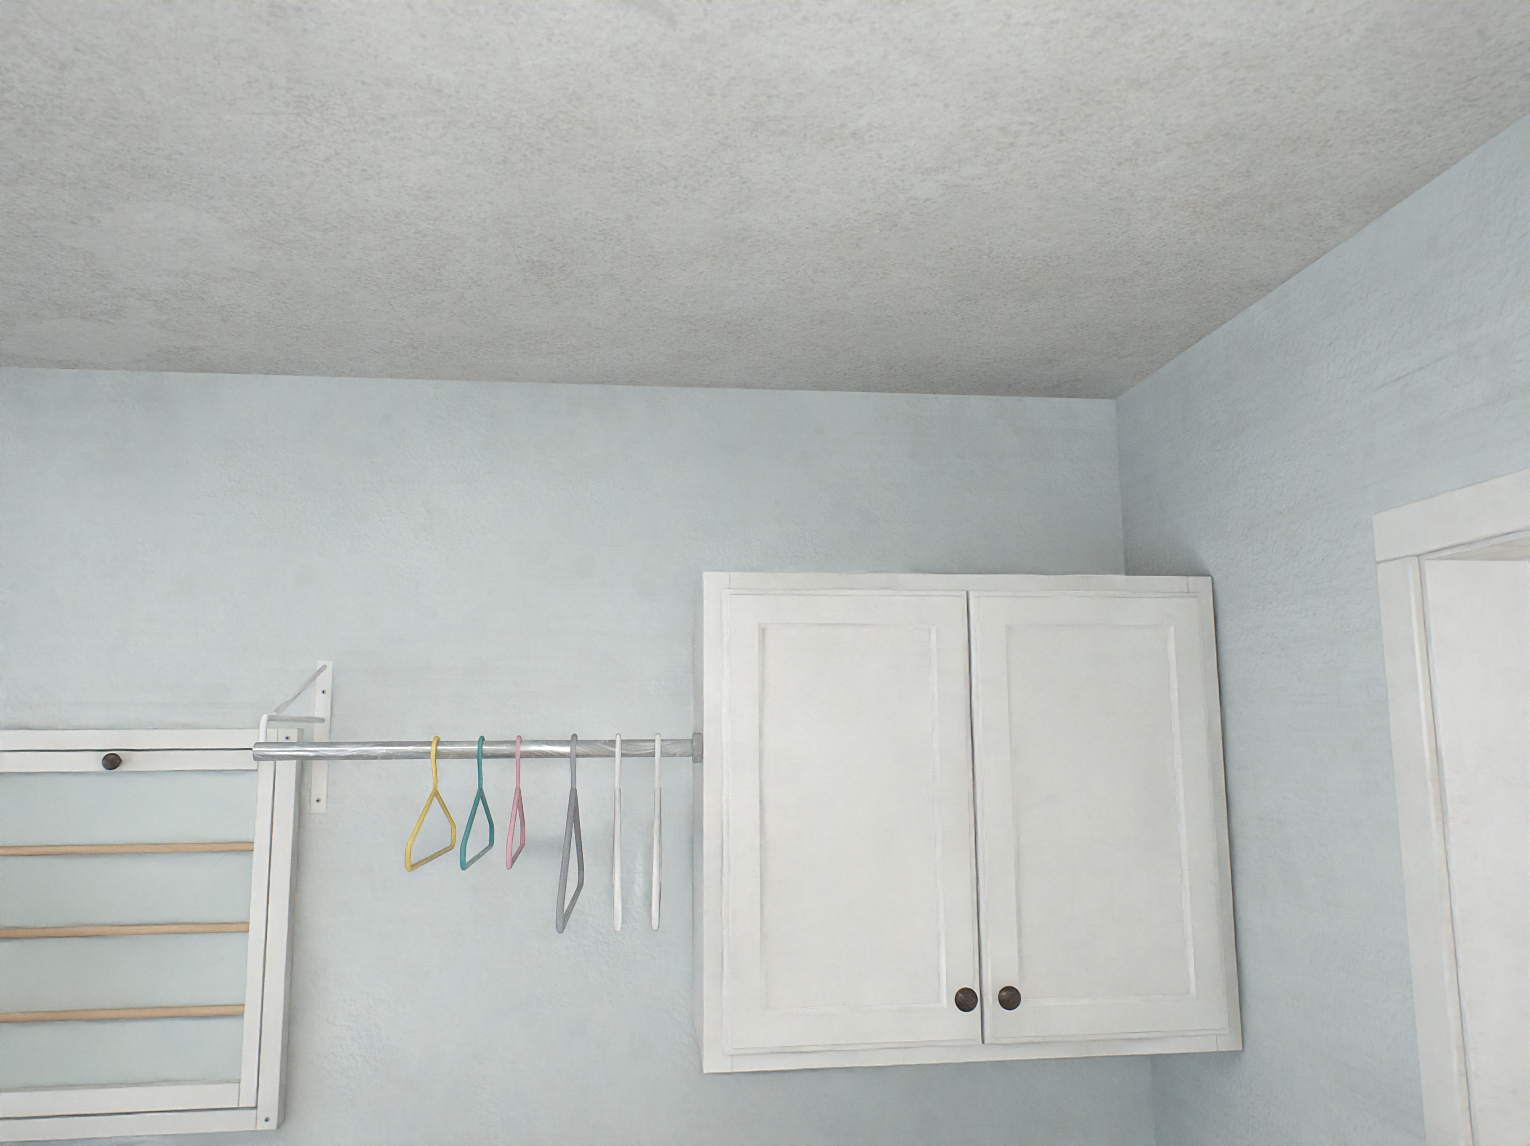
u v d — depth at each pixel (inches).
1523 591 49.03
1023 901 61.54
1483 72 40.51
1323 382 55.93
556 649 72.87
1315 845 56.20
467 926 69.78
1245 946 62.47
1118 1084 73.10
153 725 69.32
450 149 45.30
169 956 67.31
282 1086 66.61
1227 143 45.27
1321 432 56.05
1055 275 58.23
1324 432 55.80
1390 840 50.68
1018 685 63.27
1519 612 48.86
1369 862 52.10
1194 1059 67.95
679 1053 70.18
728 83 40.85
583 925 70.60
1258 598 61.52
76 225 51.75
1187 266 57.22
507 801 71.14
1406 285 49.99
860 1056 59.83
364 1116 67.54
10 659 68.89
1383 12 37.08
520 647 72.62
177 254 54.93
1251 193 49.50
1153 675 64.29
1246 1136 62.18
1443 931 46.65
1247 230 53.16
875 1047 59.42
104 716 69.06
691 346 68.47
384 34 37.85
